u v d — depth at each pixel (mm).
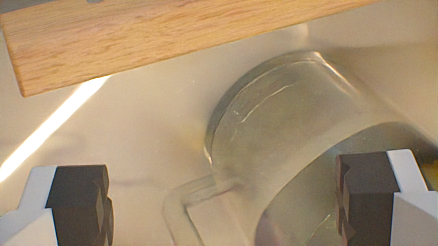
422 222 145
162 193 421
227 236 449
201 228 440
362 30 413
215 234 446
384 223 154
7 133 376
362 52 419
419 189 151
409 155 161
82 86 377
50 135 384
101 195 162
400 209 150
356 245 157
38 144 384
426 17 422
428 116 455
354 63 421
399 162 159
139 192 416
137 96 389
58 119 381
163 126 402
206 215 437
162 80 389
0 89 365
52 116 380
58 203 152
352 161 160
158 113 397
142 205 421
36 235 148
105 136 394
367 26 413
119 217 419
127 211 419
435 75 442
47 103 376
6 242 141
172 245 440
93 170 162
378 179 154
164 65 386
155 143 405
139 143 402
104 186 162
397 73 433
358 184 153
